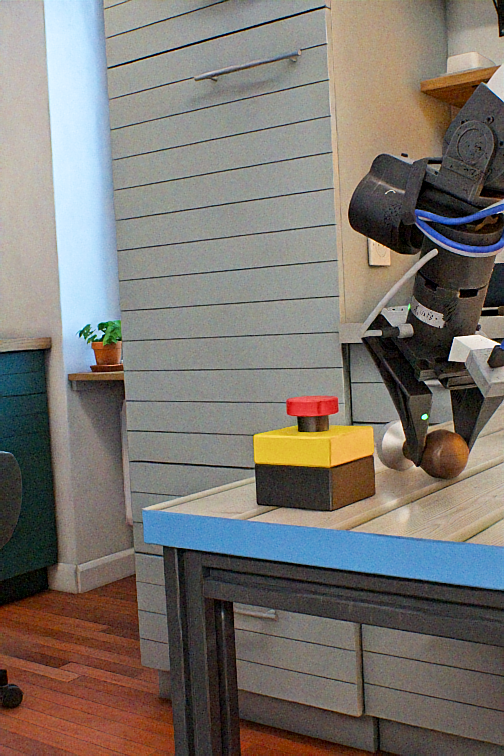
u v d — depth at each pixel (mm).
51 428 3182
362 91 1868
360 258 1851
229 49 1893
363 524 607
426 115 2123
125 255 2105
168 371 2054
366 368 1779
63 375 3128
